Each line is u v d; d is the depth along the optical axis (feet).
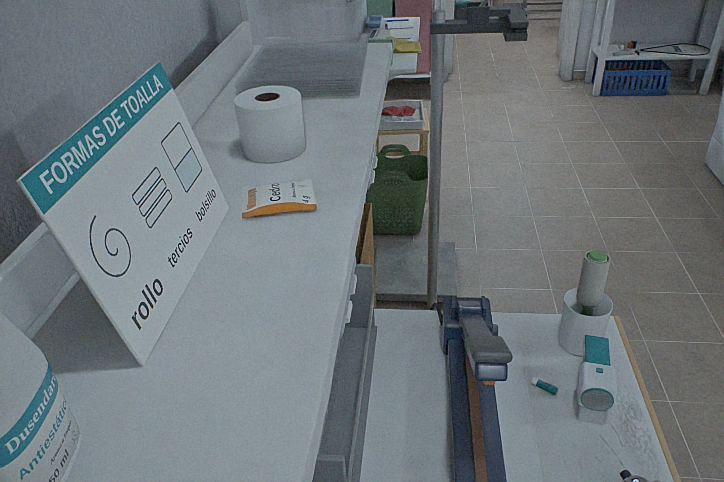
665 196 11.326
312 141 2.311
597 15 15.394
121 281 1.333
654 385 7.583
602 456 3.375
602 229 10.517
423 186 9.995
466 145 13.548
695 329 8.370
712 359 7.896
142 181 1.481
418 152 12.017
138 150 1.490
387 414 3.690
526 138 13.696
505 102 15.526
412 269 9.450
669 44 15.656
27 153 1.823
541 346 4.106
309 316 1.471
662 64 15.593
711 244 9.998
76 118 2.073
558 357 4.014
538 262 9.817
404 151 10.722
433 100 6.155
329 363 1.356
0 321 0.952
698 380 7.616
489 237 10.479
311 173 2.093
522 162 12.736
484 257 10.001
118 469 1.136
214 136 2.395
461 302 3.938
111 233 1.330
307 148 2.262
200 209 1.735
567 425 3.560
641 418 3.576
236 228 1.820
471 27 5.689
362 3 10.551
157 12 2.671
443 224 10.893
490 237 10.478
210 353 1.382
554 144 13.372
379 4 14.722
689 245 10.005
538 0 24.242
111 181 1.364
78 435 1.166
